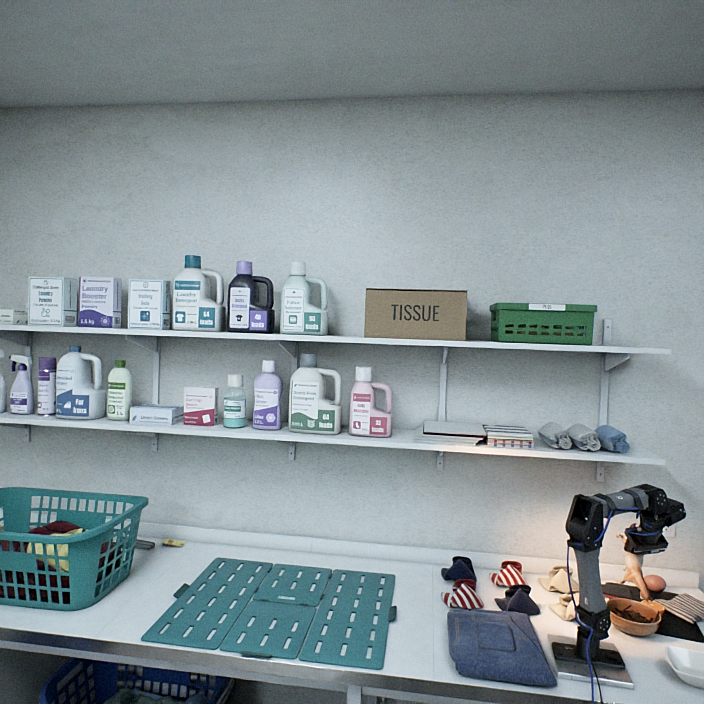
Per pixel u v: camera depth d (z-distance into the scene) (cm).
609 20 158.6
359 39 173.6
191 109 227.8
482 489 214.8
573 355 208.6
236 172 225.7
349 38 173.2
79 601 172.3
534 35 167.9
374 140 217.2
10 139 240.0
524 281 210.4
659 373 204.4
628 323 205.4
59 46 184.4
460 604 179.8
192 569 204.6
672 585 204.0
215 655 152.5
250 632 162.9
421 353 216.8
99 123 233.8
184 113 228.3
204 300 208.8
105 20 167.5
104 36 177.0
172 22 167.4
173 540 228.2
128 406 215.5
